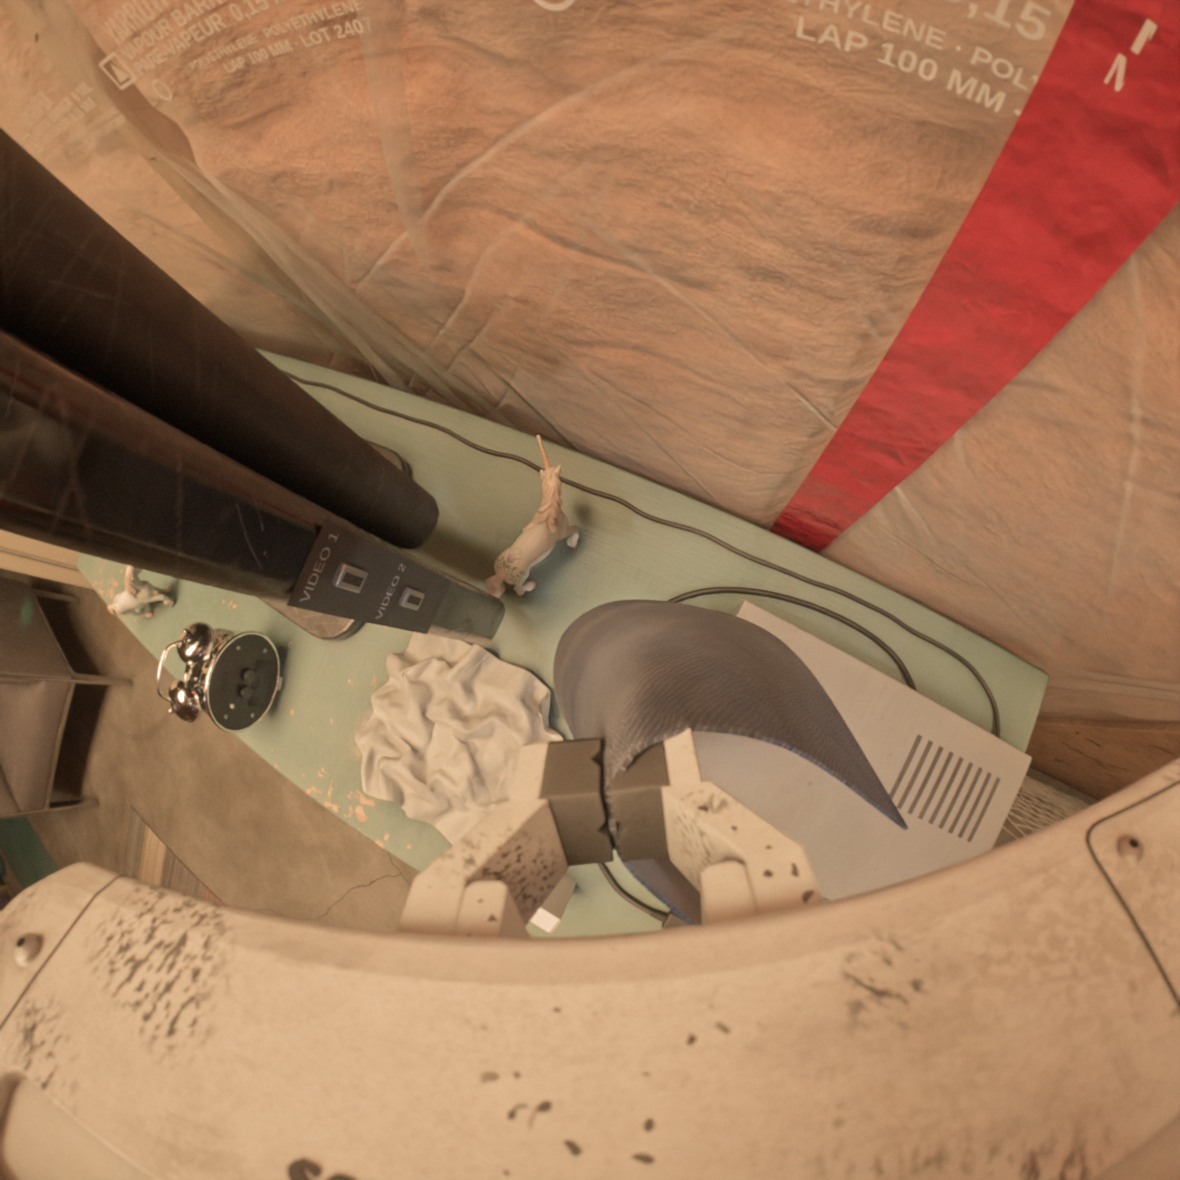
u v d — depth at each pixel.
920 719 0.411
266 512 0.148
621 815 0.078
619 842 0.081
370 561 0.216
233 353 0.164
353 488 0.277
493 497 0.547
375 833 0.503
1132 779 0.613
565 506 0.535
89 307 0.095
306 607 0.185
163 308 0.123
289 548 0.164
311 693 0.538
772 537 0.504
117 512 0.093
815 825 0.409
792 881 0.053
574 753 0.086
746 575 0.501
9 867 1.501
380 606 0.239
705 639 0.159
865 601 0.477
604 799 0.079
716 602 0.500
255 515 0.143
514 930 0.058
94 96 0.142
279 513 0.154
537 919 0.384
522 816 0.073
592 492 0.530
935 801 0.395
